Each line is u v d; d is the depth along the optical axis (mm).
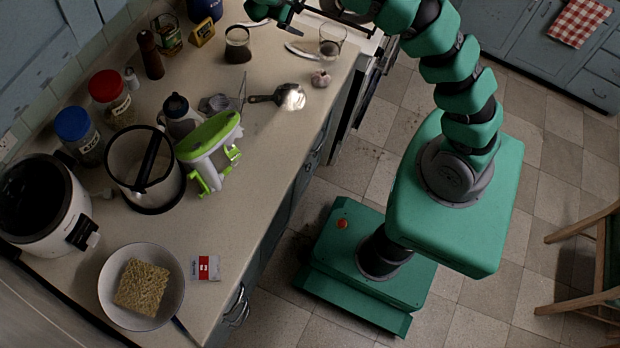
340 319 1658
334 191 1988
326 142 1847
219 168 1022
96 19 578
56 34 516
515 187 911
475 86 694
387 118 2245
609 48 1958
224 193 987
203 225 939
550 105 2403
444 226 846
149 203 899
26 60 486
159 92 1132
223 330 1243
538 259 1846
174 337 794
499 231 846
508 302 1723
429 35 643
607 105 2235
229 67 1199
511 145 973
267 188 1004
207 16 1252
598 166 2177
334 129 1736
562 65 2219
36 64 498
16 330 396
